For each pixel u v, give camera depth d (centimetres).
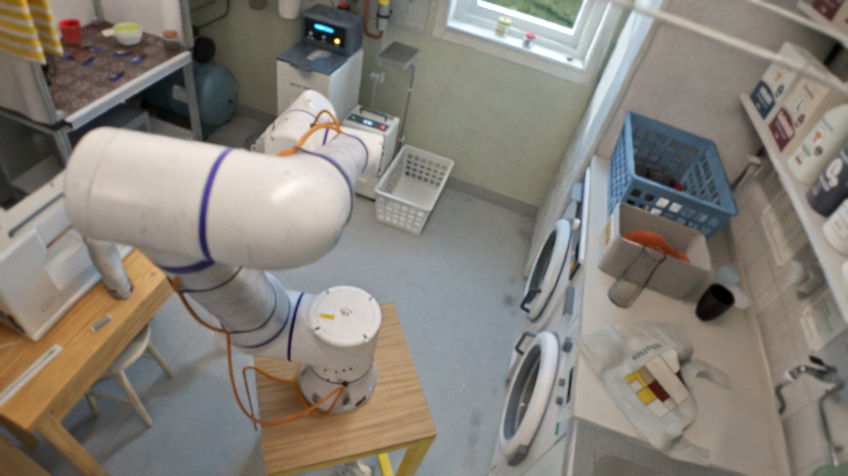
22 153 223.3
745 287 144.3
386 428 110.7
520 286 254.4
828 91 108.4
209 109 274.8
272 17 265.4
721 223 140.5
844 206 92.4
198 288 58.8
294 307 97.8
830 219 95.9
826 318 112.0
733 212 136.4
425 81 262.1
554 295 173.6
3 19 65.1
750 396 117.2
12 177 209.4
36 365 104.0
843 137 101.3
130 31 220.1
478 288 247.9
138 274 129.0
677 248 147.5
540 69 235.8
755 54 24.0
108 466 154.1
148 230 42.4
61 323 113.5
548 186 280.5
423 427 112.6
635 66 165.4
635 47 167.4
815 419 103.7
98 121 213.4
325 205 45.1
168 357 188.5
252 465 165.4
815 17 118.8
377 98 279.1
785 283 134.1
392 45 243.2
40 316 106.8
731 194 144.0
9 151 215.5
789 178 112.6
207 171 42.4
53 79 185.7
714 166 160.7
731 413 112.3
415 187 298.5
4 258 92.1
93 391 171.6
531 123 258.0
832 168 99.2
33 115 162.7
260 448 170.4
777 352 127.0
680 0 146.4
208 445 167.2
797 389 113.6
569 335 140.2
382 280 240.0
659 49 158.6
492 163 282.9
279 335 93.3
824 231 96.4
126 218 41.8
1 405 95.7
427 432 111.8
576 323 137.6
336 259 244.4
